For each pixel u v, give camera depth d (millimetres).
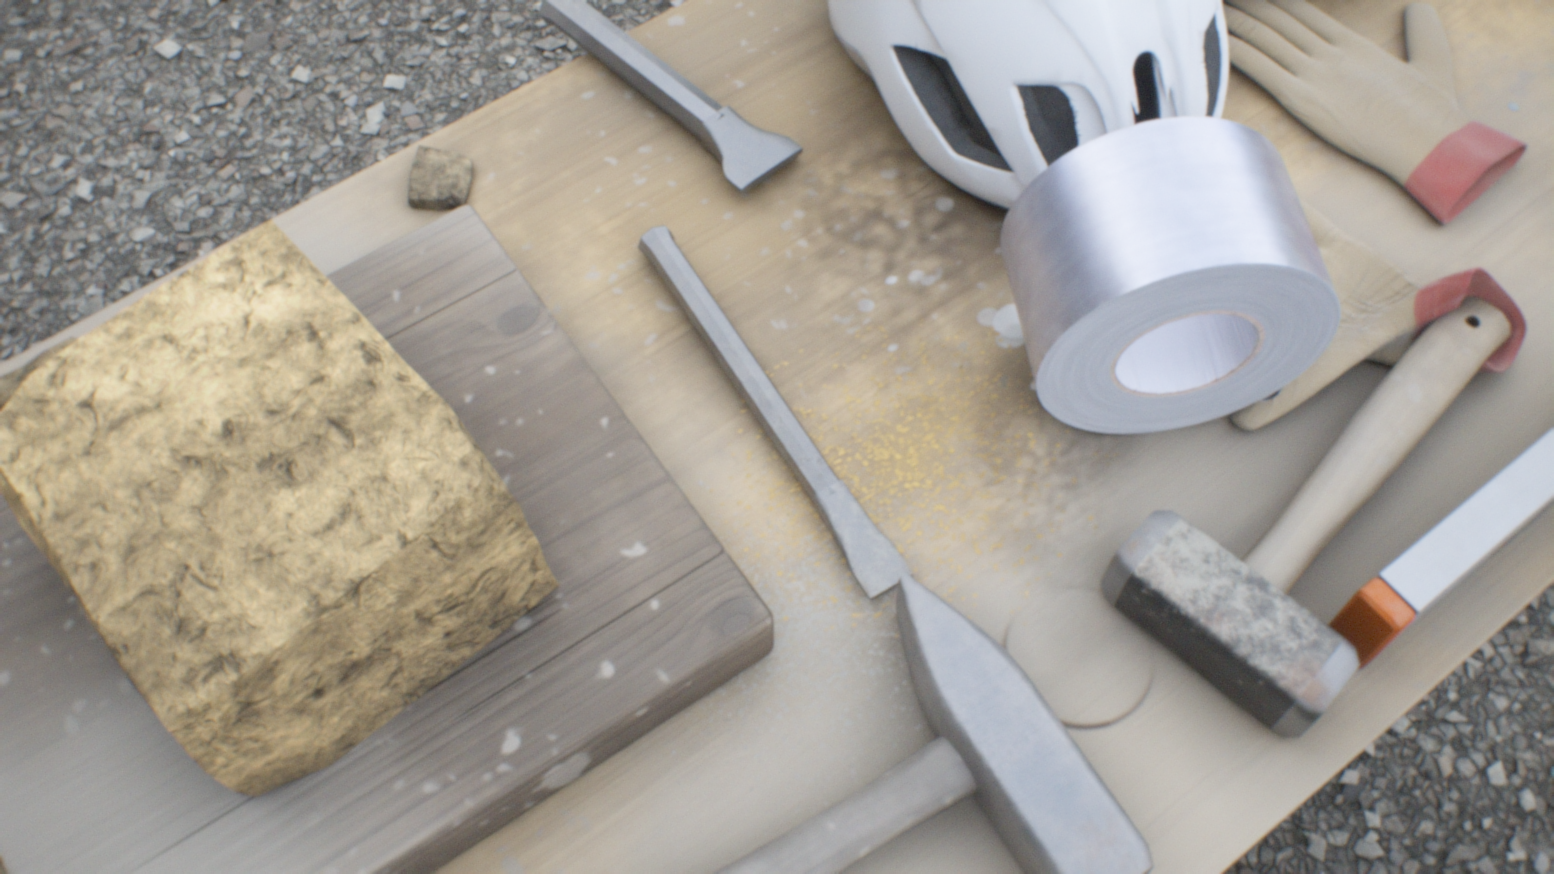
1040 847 581
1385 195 811
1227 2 893
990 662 621
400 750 604
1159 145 640
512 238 803
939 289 780
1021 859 602
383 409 567
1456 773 1377
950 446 728
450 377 702
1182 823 628
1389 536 699
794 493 716
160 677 512
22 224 1761
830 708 658
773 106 852
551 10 872
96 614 526
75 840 585
